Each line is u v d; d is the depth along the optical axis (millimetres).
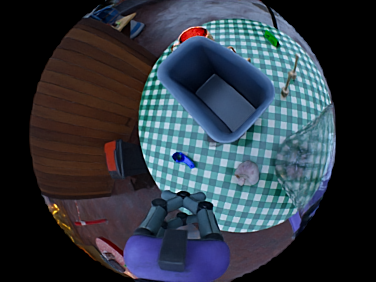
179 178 376
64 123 1029
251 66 186
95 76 1133
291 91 257
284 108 267
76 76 934
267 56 291
